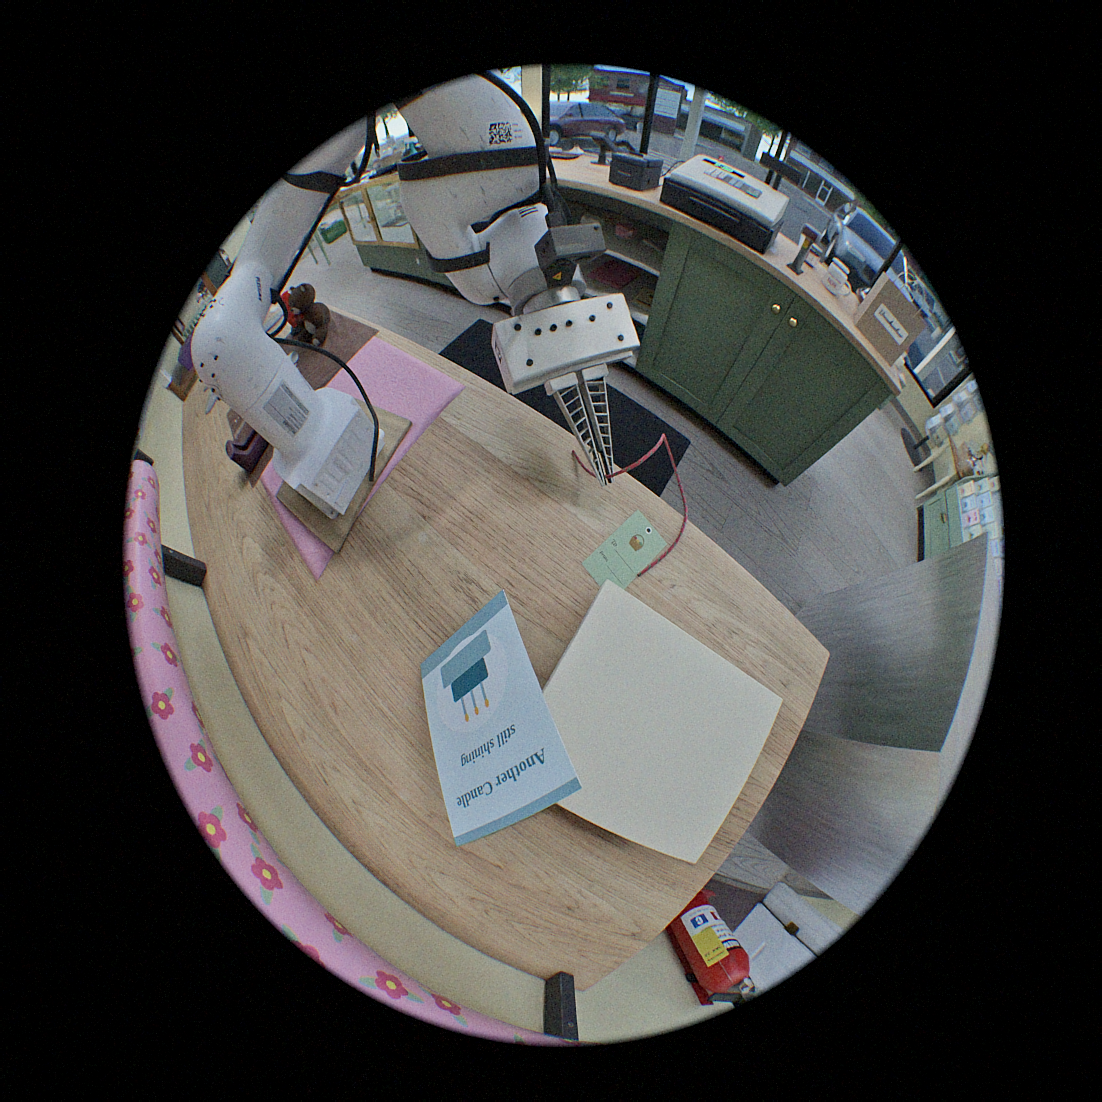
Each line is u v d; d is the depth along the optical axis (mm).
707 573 338
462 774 212
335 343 429
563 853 257
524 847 258
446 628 315
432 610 319
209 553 319
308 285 329
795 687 305
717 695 221
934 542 1167
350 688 292
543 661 311
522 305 242
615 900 238
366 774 267
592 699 219
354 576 324
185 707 81
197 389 451
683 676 224
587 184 689
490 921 224
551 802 171
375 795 261
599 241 159
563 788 173
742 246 606
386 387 394
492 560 335
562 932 222
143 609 69
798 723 293
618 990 195
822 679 560
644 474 1382
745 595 333
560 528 345
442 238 168
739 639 320
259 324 143
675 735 213
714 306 892
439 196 130
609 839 263
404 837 250
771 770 279
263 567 320
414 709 292
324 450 272
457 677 267
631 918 229
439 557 334
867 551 1356
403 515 344
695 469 1413
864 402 685
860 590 789
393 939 154
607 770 206
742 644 319
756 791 273
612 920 229
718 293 836
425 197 128
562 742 191
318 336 408
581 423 1438
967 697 137
